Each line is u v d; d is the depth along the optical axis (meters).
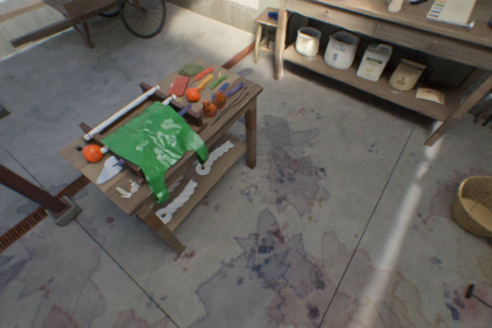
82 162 1.029
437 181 1.802
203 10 3.238
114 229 1.644
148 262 1.520
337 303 1.376
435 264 1.484
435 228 1.606
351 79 2.109
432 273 1.456
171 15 3.326
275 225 1.638
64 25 2.372
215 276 1.467
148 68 2.657
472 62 1.457
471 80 1.923
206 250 1.554
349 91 2.379
